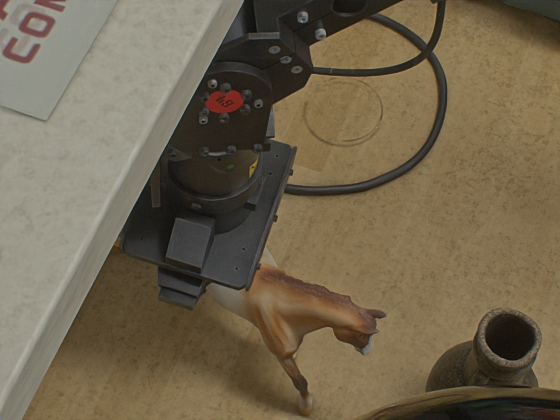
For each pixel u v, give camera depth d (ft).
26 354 1.059
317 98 3.383
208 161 2.281
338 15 2.015
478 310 3.049
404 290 3.076
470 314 3.043
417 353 2.986
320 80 3.415
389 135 3.321
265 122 2.138
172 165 2.379
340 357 2.978
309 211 3.193
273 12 2.010
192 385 2.934
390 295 3.068
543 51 3.483
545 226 3.179
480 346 2.463
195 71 1.264
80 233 1.121
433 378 2.704
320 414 2.900
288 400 2.918
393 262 3.117
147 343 2.990
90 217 1.130
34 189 1.145
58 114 1.190
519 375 2.496
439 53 3.472
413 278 3.094
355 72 2.341
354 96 3.388
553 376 2.957
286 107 3.365
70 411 2.893
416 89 3.404
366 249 3.136
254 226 2.553
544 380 2.951
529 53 3.478
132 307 3.041
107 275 3.086
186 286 2.515
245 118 2.120
